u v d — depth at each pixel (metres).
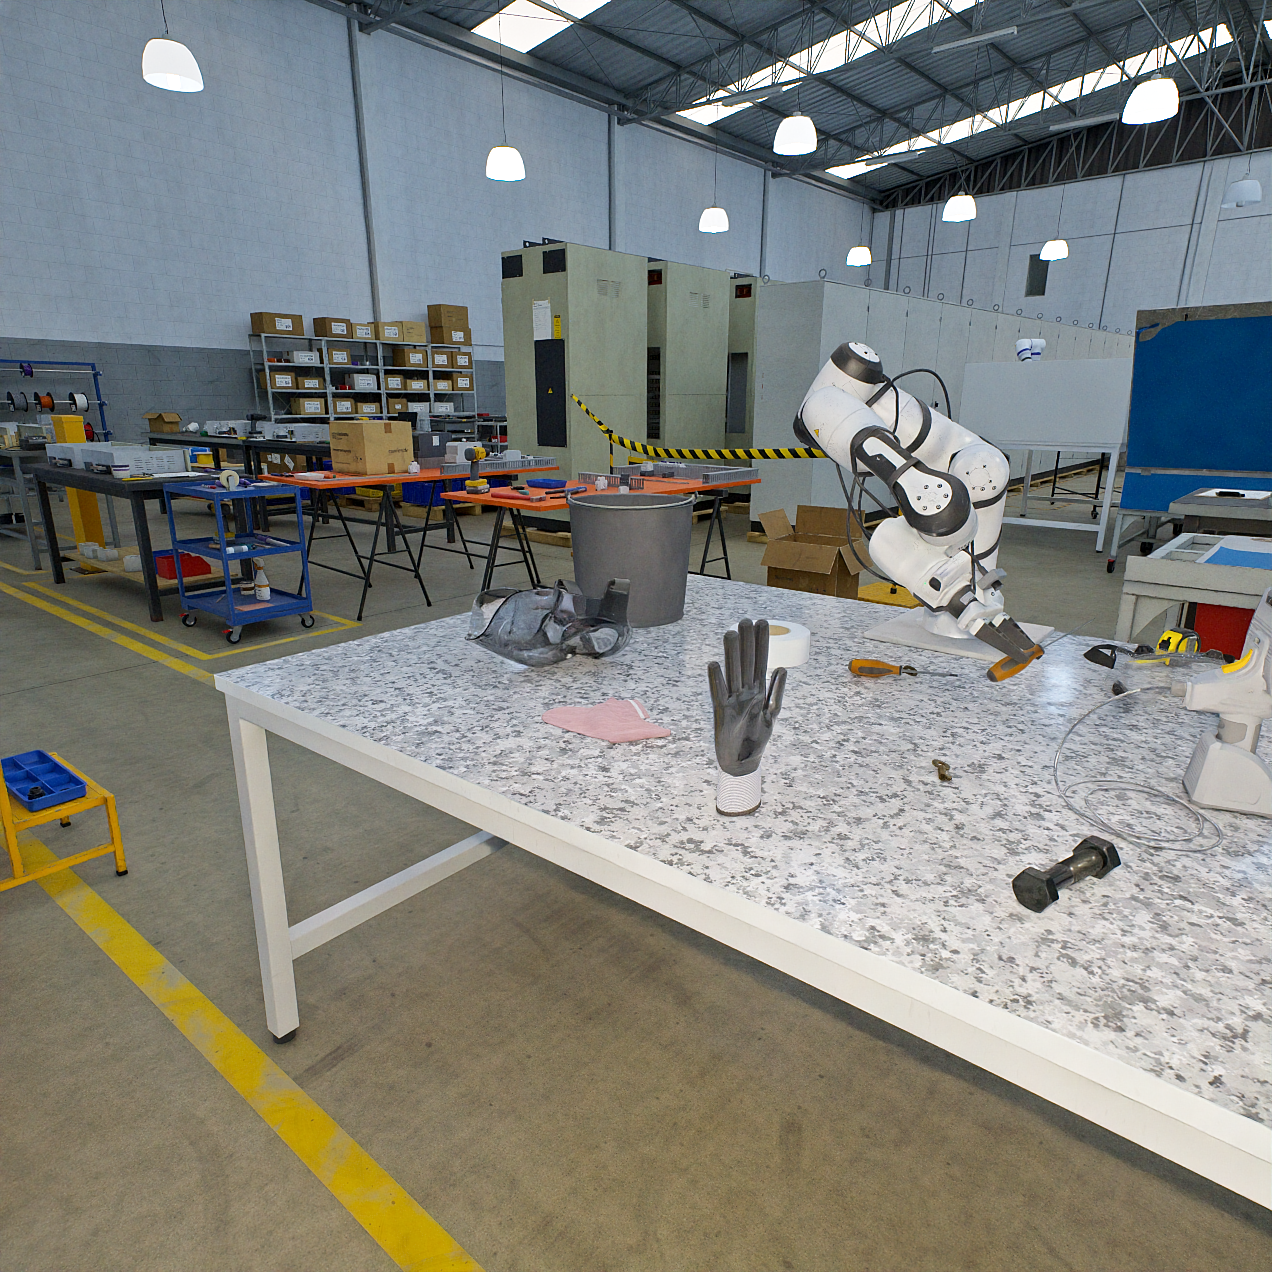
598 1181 1.474
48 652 4.414
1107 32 17.460
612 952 2.058
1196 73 20.570
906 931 0.831
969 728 1.330
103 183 11.417
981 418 7.536
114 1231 1.404
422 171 14.837
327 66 13.335
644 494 2.064
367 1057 1.743
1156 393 5.750
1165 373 5.652
